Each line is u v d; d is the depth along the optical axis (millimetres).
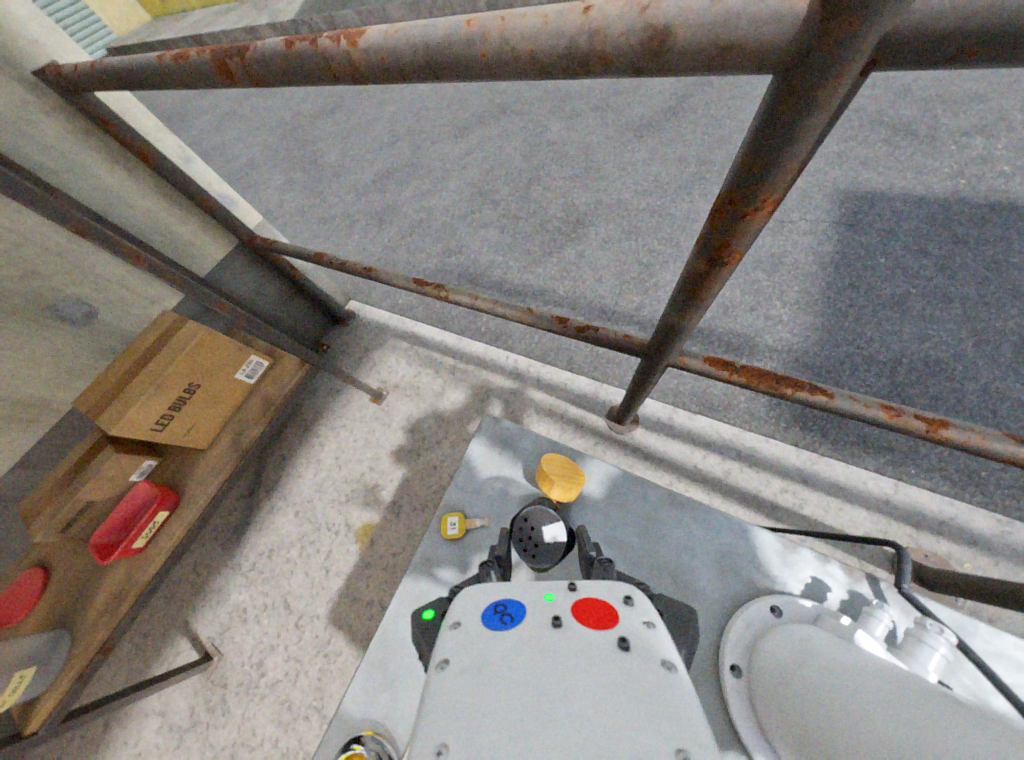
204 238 833
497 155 1588
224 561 909
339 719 259
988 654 207
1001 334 776
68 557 657
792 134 186
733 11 161
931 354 787
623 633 115
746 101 1385
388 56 254
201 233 824
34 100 565
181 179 720
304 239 1593
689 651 129
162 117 3082
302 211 1723
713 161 1256
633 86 1625
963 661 207
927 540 634
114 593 601
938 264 886
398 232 1461
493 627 121
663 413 850
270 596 839
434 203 1508
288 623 801
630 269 1095
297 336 1150
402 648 272
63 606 609
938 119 1123
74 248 654
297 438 1051
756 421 797
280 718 715
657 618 125
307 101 2479
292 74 310
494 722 86
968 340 784
